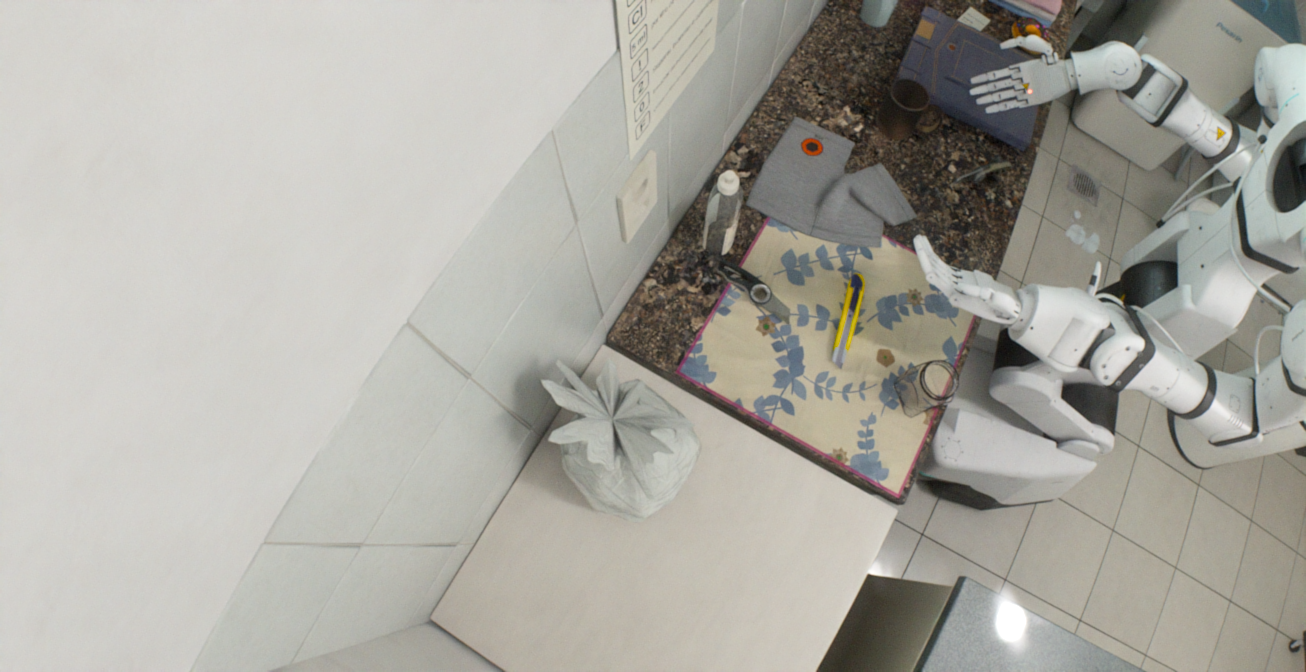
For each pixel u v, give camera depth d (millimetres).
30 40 134
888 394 977
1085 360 739
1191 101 791
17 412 185
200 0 187
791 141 1129
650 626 882
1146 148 2057
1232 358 1906
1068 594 1675
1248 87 1545
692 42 678
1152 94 808
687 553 916
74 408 214
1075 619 1648
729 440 970
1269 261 639
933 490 1733
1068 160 2186
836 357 986
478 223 479
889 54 1208
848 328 999
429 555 755
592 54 500
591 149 595
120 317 222
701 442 970
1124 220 2098
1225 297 741
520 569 911
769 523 928
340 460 453
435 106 359
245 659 435
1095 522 1744
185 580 332
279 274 308
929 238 1067
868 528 921
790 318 1021
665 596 896
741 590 896
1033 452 1458
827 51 1210
